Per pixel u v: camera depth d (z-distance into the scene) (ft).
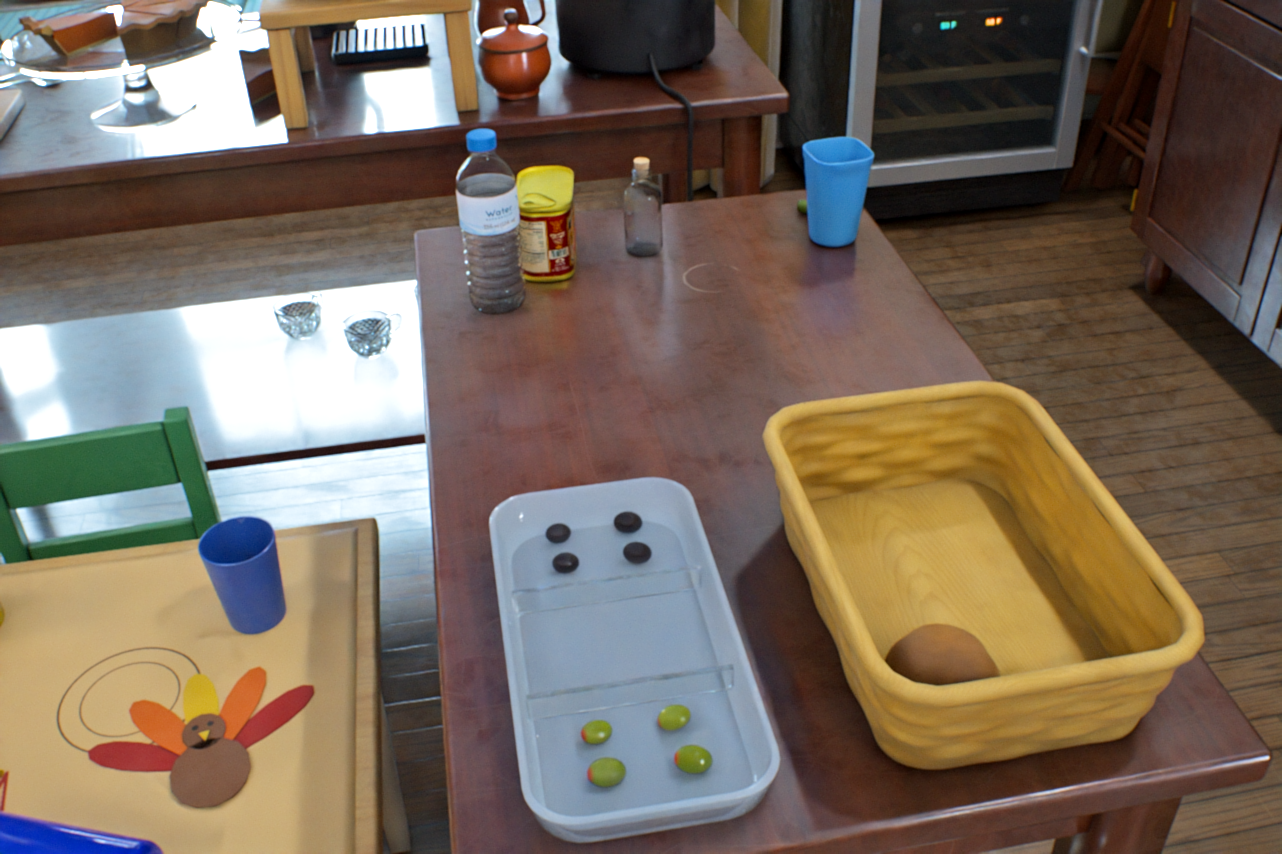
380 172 5.287
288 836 3.346
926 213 9.952
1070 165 9.767
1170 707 2.513
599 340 3.779
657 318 3.875
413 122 5.141
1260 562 6.577
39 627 4.050
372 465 7.586
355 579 4.198
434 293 4.060
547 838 2.314
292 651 3.926
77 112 5.424
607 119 5.187
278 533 4.413
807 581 2.868
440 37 6.065
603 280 4.090
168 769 3.542
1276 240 7.193
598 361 3.681
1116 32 11.369
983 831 2.367
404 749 5.755
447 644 2.742
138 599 4.149
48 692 3.808
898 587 2.812
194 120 5.272
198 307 7.283
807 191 4.181
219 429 6.233
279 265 9.817
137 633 4.014
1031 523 2.941
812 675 2.628
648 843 2.297
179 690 3.802
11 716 3.730
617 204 10.503
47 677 3.862
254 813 3.412
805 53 10.159
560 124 5.164
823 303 3.916
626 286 4.051
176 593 4.168
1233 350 8.311
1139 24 9.636
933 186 9.818
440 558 2.980
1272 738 5.600
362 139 5.056
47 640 3.999
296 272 9.707
